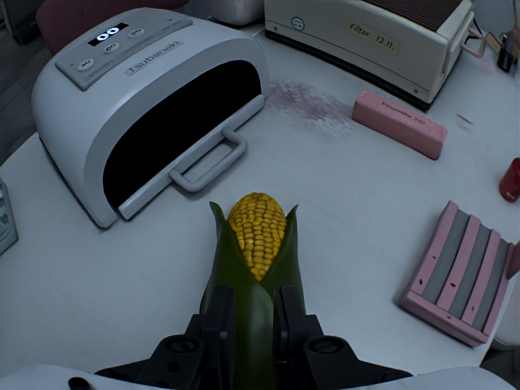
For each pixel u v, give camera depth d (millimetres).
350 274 227
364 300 215
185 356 71
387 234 243
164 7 883
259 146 303
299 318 90
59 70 251
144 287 230
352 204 261
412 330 196
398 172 277
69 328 208
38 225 266
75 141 207
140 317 216
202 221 261
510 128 305
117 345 202
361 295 217
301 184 276
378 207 258
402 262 228
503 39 385
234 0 394
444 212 227
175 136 301
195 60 236
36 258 245
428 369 175
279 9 365
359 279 224
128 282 233
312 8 332
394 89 330
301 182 277
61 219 269
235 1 394
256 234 190
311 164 287
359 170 281
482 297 180
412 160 284
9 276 232
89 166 211
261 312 156
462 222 222
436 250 208
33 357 187
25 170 310
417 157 285
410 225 246
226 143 308
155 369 63
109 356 197
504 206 244
